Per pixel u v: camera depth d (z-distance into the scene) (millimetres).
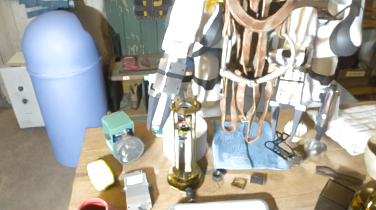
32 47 1610
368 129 1131
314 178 935
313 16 818
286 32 493
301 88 806
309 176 942
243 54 507
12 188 1878
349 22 779
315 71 1391
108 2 2367
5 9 2264
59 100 1763
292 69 812
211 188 897
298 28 813
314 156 1002
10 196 1821
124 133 948
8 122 2515
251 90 1519
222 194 877
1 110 2678
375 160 877
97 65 1839
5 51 2433
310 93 1439
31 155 2157
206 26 851
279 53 789
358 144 1049
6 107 2720
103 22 2460
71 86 1739
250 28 452
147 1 2294
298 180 927
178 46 727
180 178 877
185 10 756
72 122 1859
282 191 888
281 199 861
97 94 1905
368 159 907
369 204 792
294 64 814
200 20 784
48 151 2200
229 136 1106
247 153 1022
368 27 2324
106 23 2469
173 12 775
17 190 1865
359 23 799
